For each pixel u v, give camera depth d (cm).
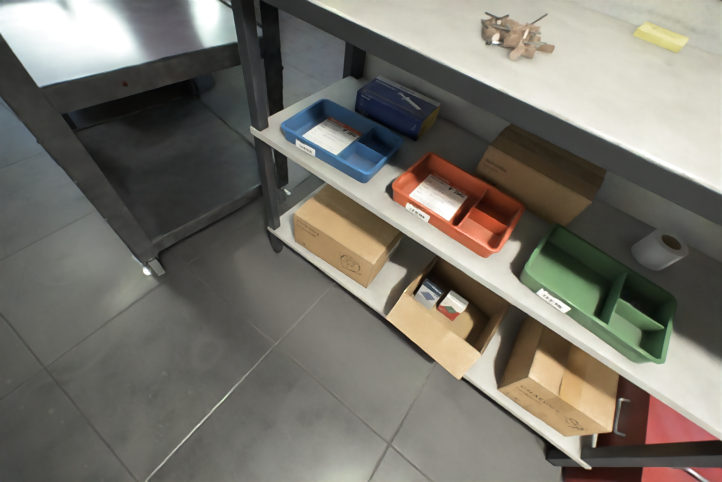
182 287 107.1
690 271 69.2
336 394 94.5
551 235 67.6
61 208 118.4
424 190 71.4
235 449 83.3
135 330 97.0
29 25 67.1
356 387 96.5
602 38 51.1
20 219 113.3
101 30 70.2
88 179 69.2
